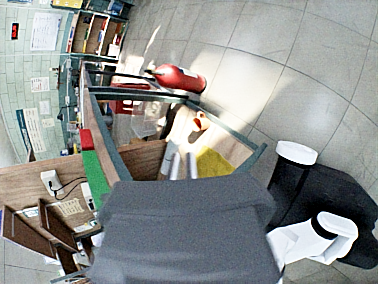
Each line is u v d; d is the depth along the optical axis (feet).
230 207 0.181
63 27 3.831
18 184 0.959
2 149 2.962
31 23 2.167
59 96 6.069
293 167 1.335
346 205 0.818
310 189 1.255
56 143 7.326
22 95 3.856
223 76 2.572
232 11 2.065
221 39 2.421
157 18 3.874
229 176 0.242
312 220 0.956
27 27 2.115
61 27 3.738
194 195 0.209
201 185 0.229
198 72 2.999
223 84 2.605
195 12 2.716
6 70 2.285
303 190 1.328
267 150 2.157
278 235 0.797
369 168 0.788
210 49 2.661
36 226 1.394
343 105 1.123
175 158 0.413
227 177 0.240
